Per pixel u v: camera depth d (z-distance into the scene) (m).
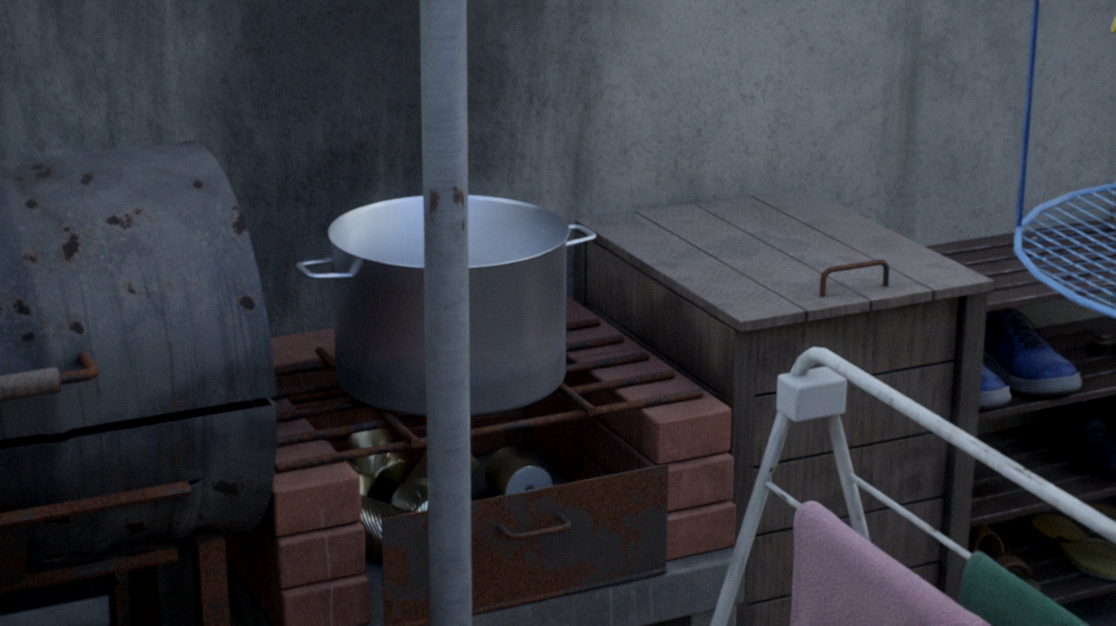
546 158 3.161
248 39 2.906
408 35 3.005
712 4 3.202
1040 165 3.568
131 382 2.294
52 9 2.778
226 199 2.398
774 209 3.226
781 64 3.287
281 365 2.911
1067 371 3.339
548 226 2.817
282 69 2.940
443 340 2.020
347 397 2.971
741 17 3.230
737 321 2.768
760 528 2.913
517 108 3.115
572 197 3.200
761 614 2.961
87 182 2.378
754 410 2.828
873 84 3.372
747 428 2.832
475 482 3.005
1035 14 1.783
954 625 1.800
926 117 3.436
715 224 3.153
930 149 3.459
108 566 2.406
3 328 2.243
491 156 3.120
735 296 2.851
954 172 3.495
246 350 2.345
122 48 2.834
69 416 2.270
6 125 2.798
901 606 1.868
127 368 2.291
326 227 3.042
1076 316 3.706
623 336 2.986
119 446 2.306
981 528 3.562
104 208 2.348
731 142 3.291
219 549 2.457
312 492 2.539
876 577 1.900
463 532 2.094
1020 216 1.843
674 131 3.241
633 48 3.167
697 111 3.248
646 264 2.983
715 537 2.795
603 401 2.862
